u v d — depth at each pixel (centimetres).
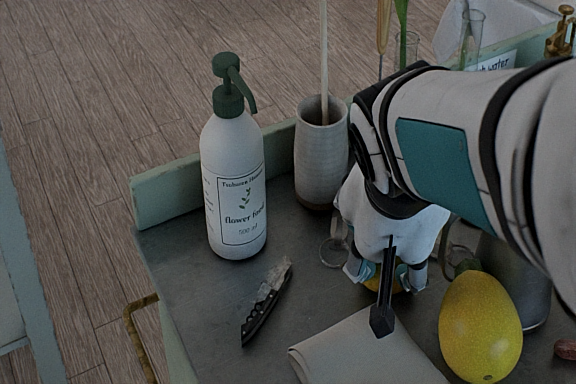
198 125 246.3
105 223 211.6
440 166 36.8
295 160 89.9
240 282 83.5
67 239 206.9
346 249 87.2
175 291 82.6
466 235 88.7
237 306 80.9
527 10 144.6
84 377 172.9
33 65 275.3
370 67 272.0
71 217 213.6
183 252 87.1
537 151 24.2
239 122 77.9
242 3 310.1
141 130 244.6
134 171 228.8
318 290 82.5
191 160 88.8
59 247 204.6
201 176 90.3
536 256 26.3
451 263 84.1
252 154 78.7
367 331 75.8
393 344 75.1
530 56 111.9
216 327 78.8
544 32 111.0
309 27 294.5
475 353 68.3
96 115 251.1
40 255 202.4
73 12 305.7
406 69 51.4
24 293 143.4
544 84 25.9
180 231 89.7
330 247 87.3
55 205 217.5
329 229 89.7
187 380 92.7
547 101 24.3
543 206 23.8
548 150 23.5
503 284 74.6
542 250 24.7
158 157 233.9
